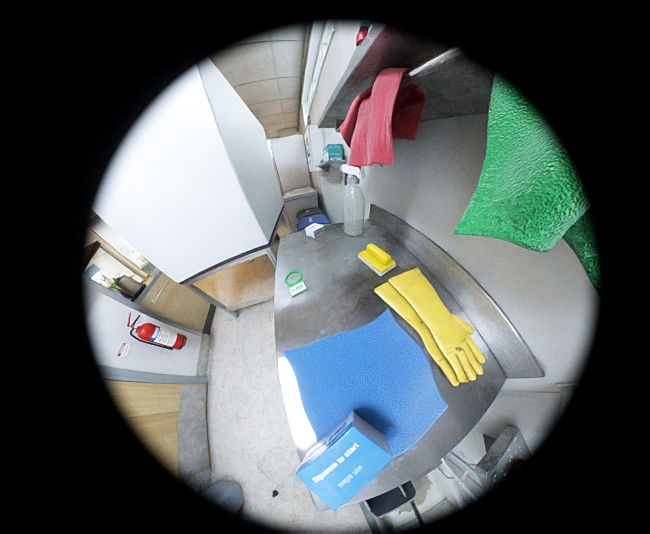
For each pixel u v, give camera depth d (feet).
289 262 1.147
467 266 0.635
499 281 0.414
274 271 5.252
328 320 0.748
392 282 0.846
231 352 2.787
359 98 0.223
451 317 0.612
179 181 0.603
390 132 0.243
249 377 2.369
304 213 4.606
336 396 0.453
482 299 0.520
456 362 0.427
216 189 1.008
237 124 0.749
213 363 2.410
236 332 3.281
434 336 0.564
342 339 0.660
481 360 0.394
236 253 1.955
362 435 0.239
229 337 3.126
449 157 0.425
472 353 0.451
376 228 1.538
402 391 0.438
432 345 0.555
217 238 1.544
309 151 2.548
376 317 0.743
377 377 0.507
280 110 3.026
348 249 1.229
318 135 2.080
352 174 0.897
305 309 0.805
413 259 1.097
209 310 3.499
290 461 0.990
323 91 0.993
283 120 4.192
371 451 0.191
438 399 0.363
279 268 1.098
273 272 5.212
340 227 1.584
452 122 0.255
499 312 0.401
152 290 1.255
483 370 0.381
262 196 2.027
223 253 1.808
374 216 1.616
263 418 1.667
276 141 3.938
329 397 0.450
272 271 5.262
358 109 0.289
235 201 1.289
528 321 0.236
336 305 0.818
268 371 2.569
